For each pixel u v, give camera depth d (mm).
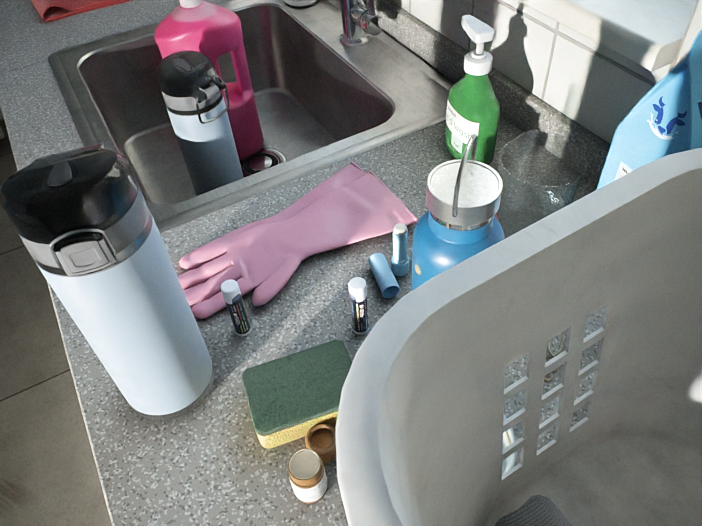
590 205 330
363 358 270
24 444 1502
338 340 528
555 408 505
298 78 1124
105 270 373
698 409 452
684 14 571
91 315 400
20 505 1395
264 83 1193
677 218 364
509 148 754
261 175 743
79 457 1469
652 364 439
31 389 1613
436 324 290
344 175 731
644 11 580
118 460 497
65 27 1076
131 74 1054
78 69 963
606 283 363
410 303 290
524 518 391
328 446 475
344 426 247
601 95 649
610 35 572
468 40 818
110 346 427
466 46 828
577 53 655
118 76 1045
